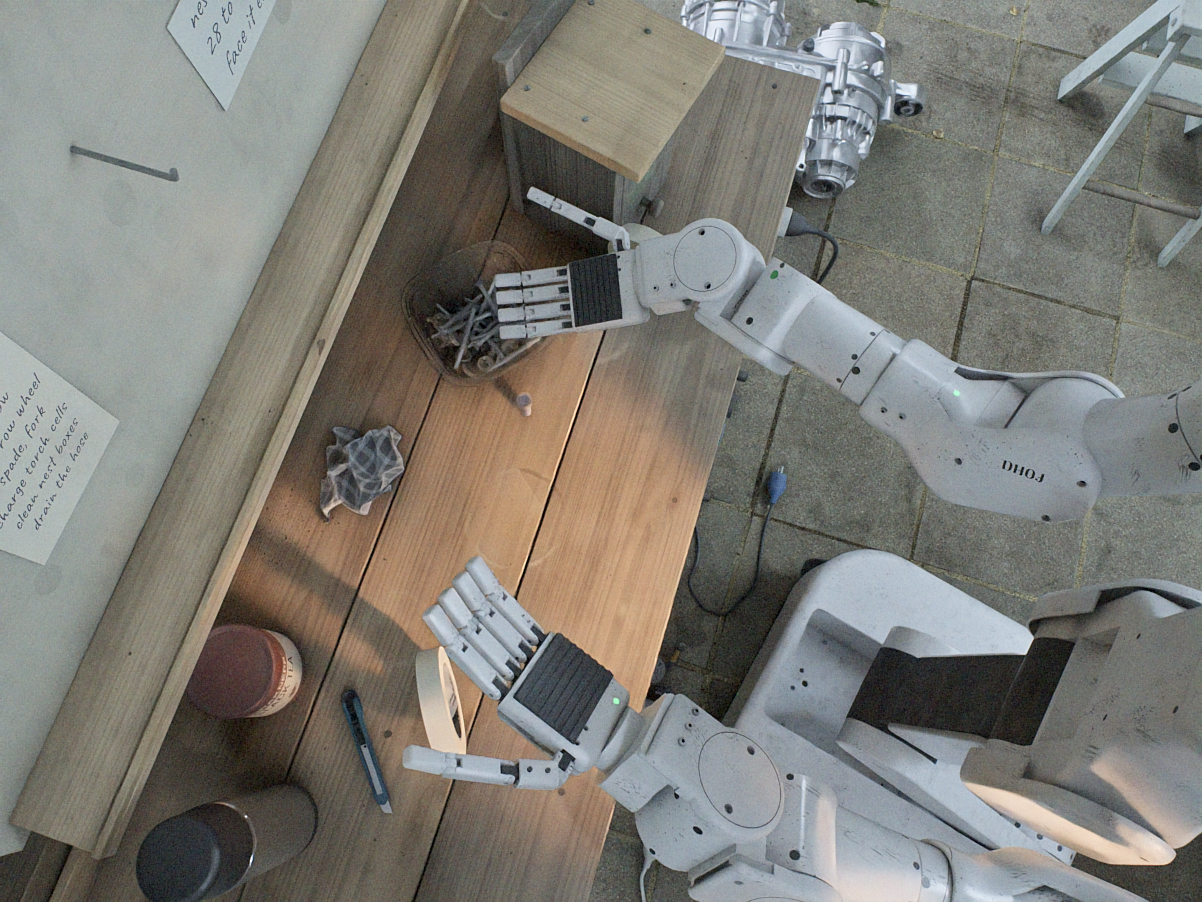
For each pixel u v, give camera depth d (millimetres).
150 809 956
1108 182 2194
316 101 895
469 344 1086
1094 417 749
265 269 888
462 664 666
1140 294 2109
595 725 679
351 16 913
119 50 606
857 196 2176
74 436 678
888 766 1224
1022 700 887
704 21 2013
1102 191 2021
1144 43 1872
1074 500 744
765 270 892
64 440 668
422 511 1050
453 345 1098
